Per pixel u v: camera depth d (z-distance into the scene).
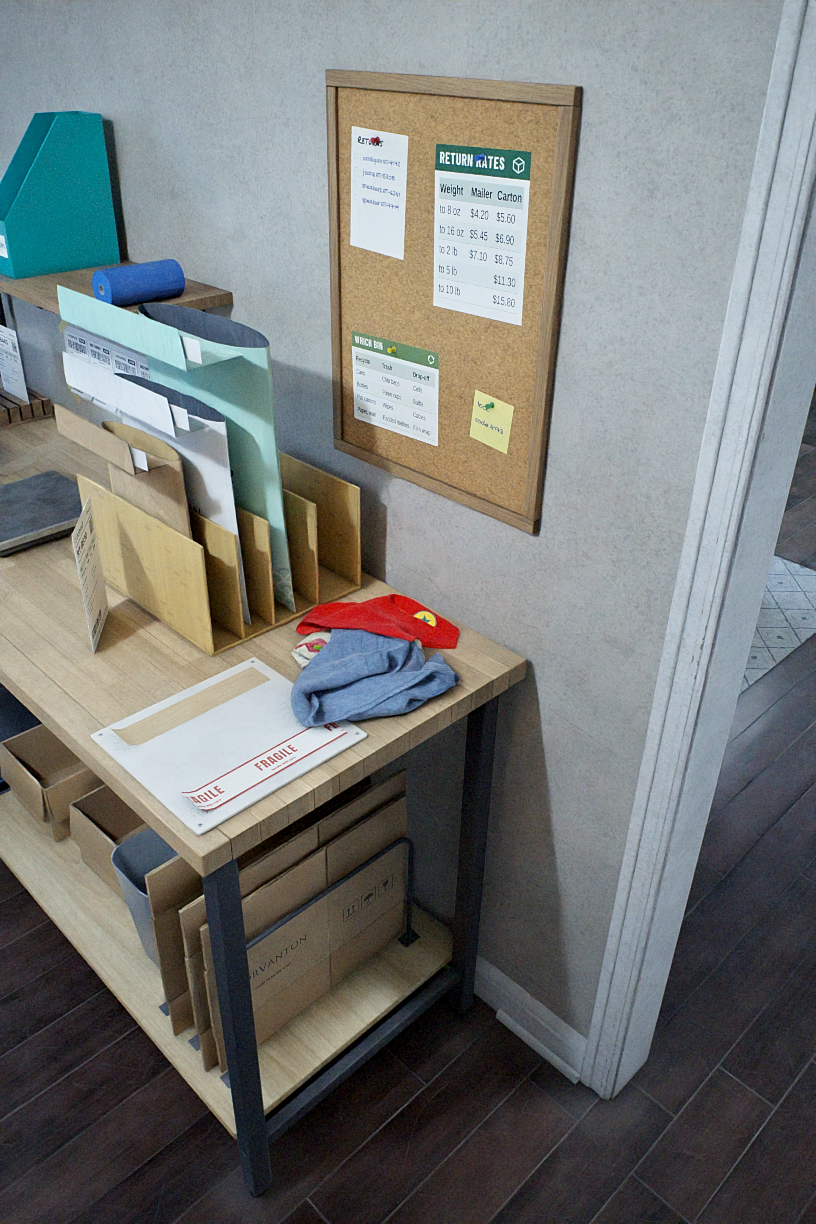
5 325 2.541
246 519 1.553
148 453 1.470
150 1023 1.794
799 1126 1.821
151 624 1.624
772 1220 1.674
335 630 1.561
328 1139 1.784
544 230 1.249
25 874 2.099
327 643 1.522
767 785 2.649
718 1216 1.679
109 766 1.315
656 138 1.106
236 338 1.527
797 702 2.980
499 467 1.459
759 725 2.878
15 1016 1.990
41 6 1.917
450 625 1.618
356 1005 1.837
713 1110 1.846
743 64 1.008
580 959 1.774
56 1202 1.676
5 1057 1.910
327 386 1.701
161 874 1.573
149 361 1.606
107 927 1.982
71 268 1.926
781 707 2.957
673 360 1.194
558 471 1.392
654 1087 1.885
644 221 1.155
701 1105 1.855
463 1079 1.892
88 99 1.916
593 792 1.585
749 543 1.246
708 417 1.171
